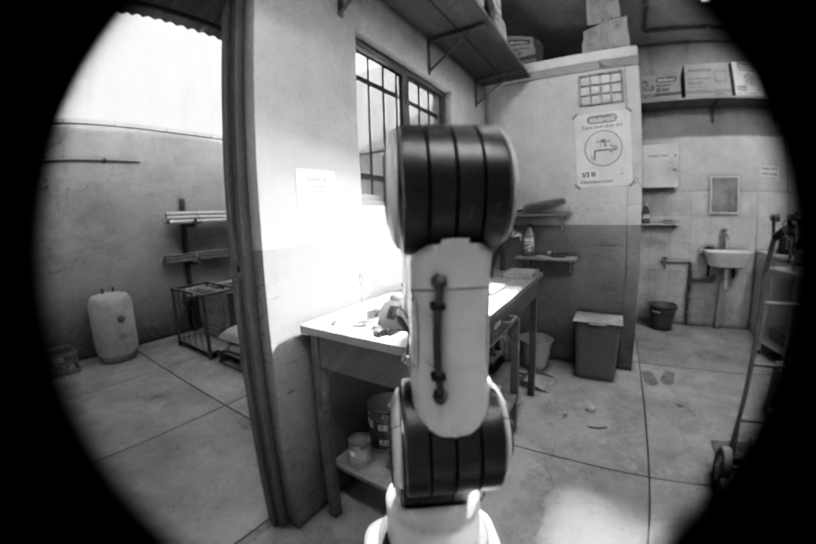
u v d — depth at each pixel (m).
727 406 1.854
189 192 3.718
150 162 3.325
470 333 0.279
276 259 1.151
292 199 1.199
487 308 0.288
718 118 3.057
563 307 2.730
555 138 2.608
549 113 2.606
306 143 1.241
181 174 3.624
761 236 2.966
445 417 0.289
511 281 1.898
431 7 1.646
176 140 3.544
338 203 1.398
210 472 1.540
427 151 0.246
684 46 3.108
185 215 3.450
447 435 0.290
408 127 0.262
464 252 0.262
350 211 1.463
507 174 0.244
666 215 3.444
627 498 1.305
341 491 1.461
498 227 0.259
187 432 1.860
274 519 1.241
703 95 2.872
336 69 1.350
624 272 2.465
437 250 0.261
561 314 2.745
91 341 2.876
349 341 1.095
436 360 0.274
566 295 2.708
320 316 1.335
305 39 1.201
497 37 1.964
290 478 1.212
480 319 0.281
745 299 3.106
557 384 2.390
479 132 0.259
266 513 1.313
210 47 4.834
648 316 3.646
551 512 1.290
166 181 3.486
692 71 2.888
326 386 1.251
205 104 4.877
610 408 2.026
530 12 2.850
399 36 1.723
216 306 3.269
